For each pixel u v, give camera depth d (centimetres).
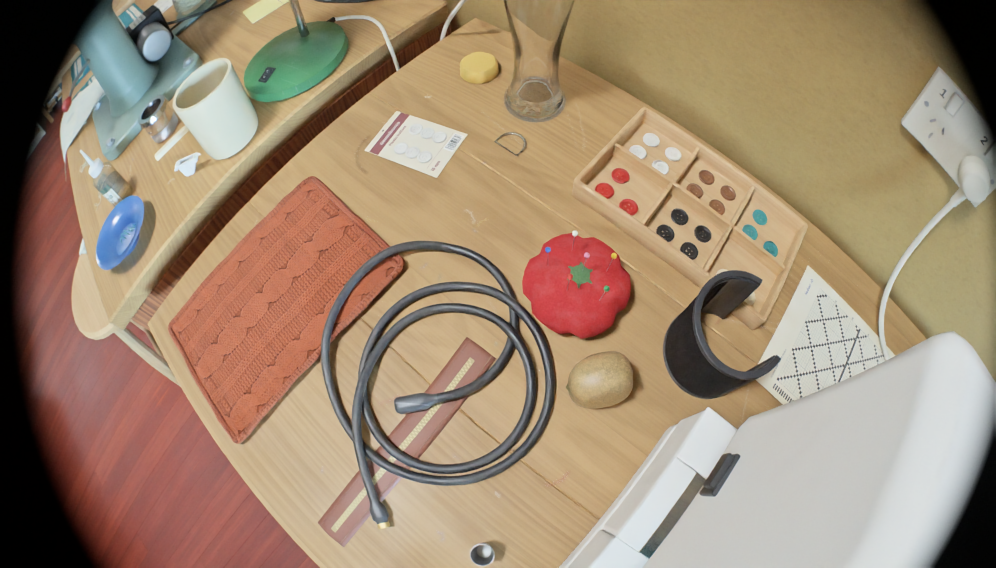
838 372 35.4
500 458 33.7
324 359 35.3
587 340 37.3
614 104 47.3
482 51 50.9
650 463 30.5
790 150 39.7
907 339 36.4
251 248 40.1
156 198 42.8
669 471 24.9
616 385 31.3
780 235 40.5
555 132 45.6
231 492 96.9
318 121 51.0
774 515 10.4
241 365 35.7
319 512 31.6
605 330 35.6
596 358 32.4
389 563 30.3
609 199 41.8
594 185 42.4
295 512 31.5
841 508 7.5
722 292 33.6
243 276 39.0
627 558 23.0
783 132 38.8
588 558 24.7
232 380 35.1
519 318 38.0
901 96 24.8
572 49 50.9
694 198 40.1
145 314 41.8
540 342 36.3
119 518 88.4
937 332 36.1
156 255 39.9
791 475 11.1
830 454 9.7
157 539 88.0
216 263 40.3
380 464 32.4
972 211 24.2
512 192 42.7
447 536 31.3
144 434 100.9
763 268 39.1
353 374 36.2
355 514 31.5
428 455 33.8
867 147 31.6
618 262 36.7
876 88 26.6
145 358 79.2
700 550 13.1
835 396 11.6
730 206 41.7
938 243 30.2
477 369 36.2
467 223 41.5
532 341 37.3
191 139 46.2
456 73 49.3
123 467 95.7
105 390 105.2
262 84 46.5
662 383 35.8
